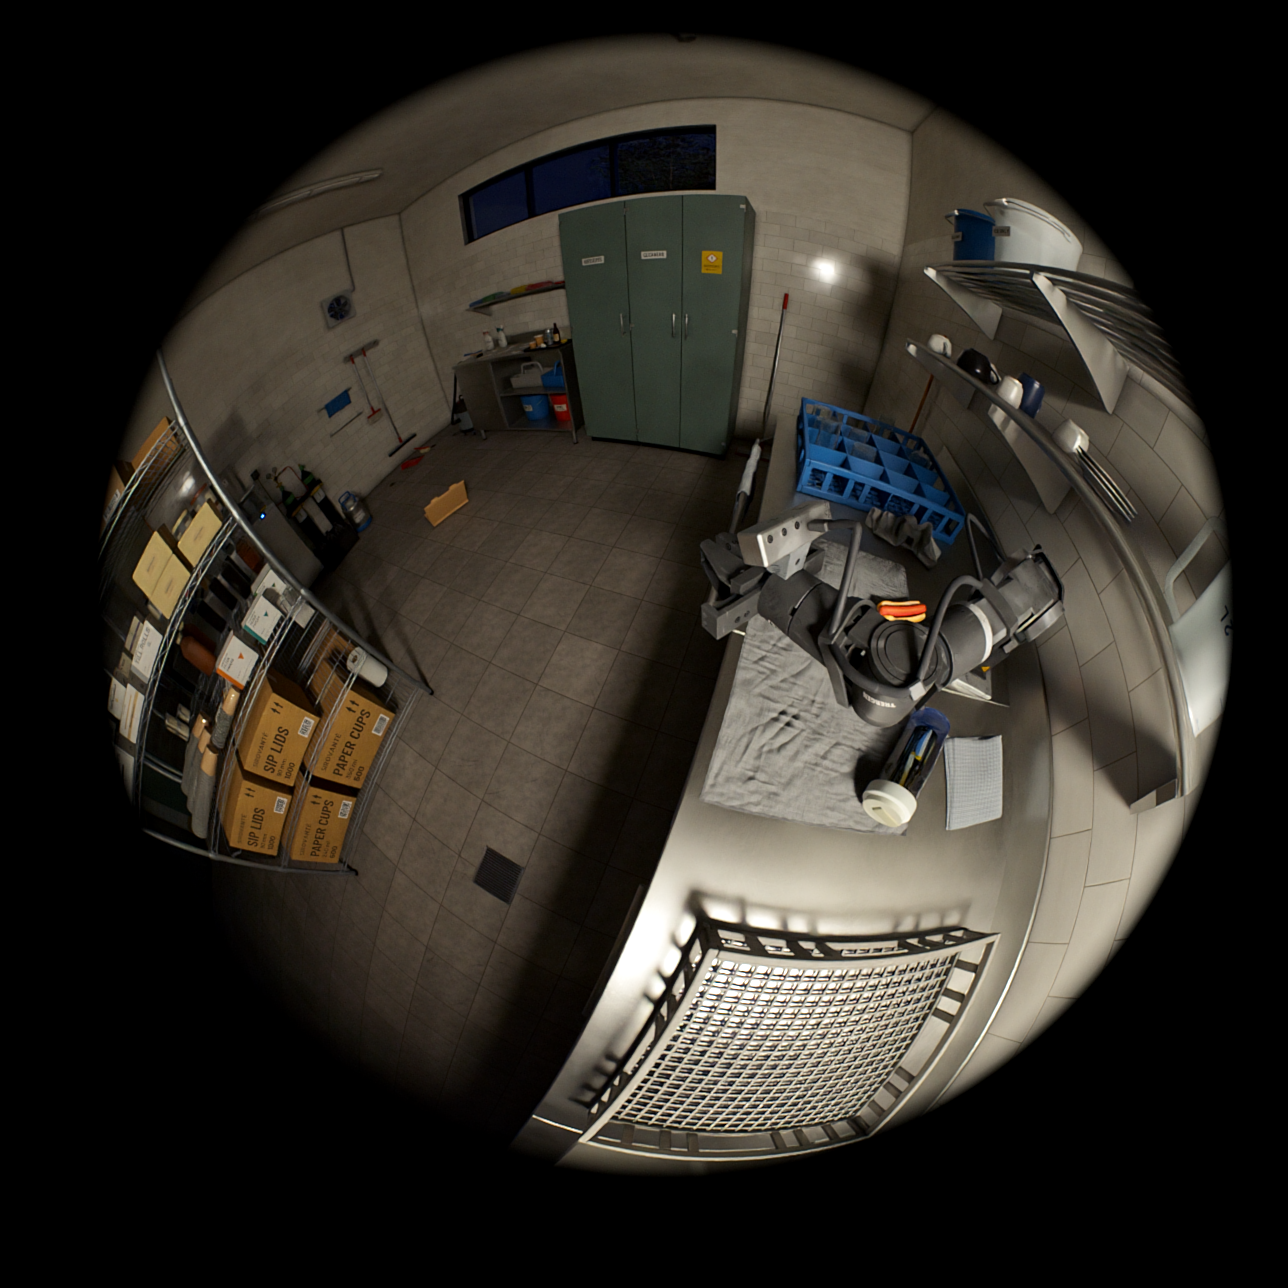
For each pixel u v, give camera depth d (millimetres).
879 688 170
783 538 224
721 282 1288
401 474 2671
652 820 1100
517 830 1048
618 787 1174
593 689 1413
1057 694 295
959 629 180
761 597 271
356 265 922
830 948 224
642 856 1016
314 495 1799
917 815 347
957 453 782
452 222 1131
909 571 625
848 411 919
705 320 1528
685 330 1590
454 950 662
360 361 1725
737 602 264
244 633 520
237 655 392
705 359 1755
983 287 286
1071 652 279
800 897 305
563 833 1057
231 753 354
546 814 1098
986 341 477
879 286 1172
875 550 659
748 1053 139
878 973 197
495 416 2526
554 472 2382
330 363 1405
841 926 267
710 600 695
